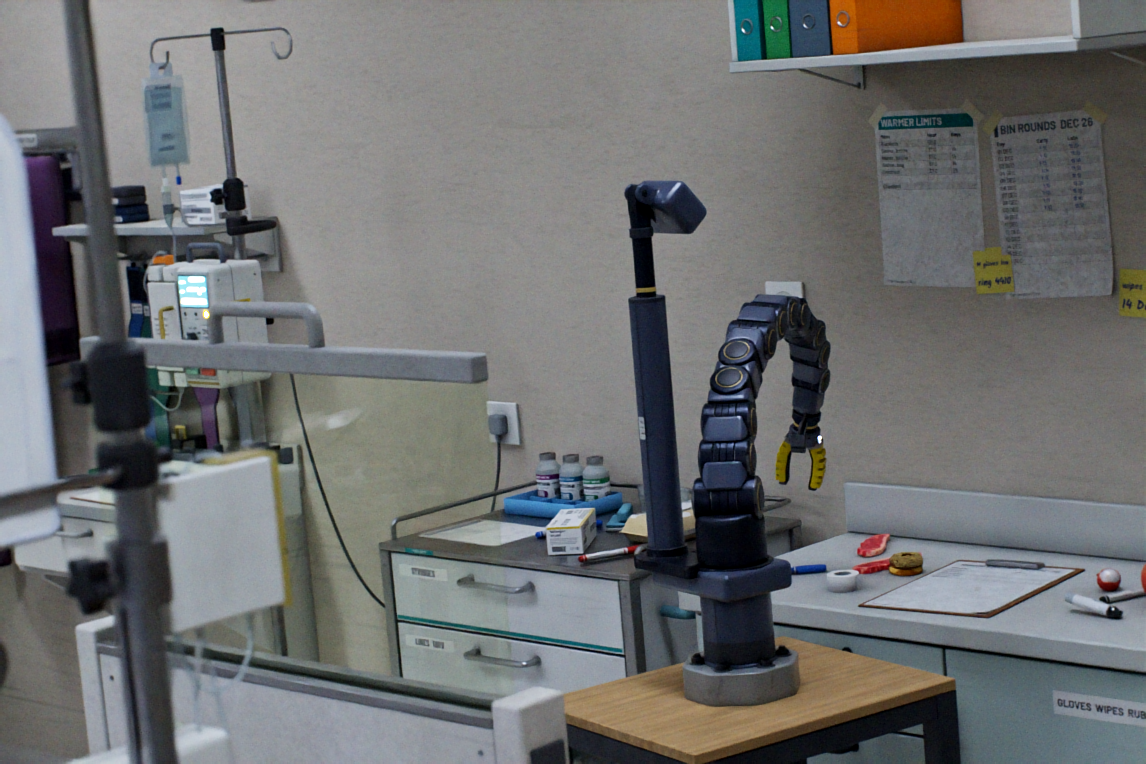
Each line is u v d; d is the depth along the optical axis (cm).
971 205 406.7
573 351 475.7
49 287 566.1
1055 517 402.9
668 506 346.3
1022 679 358.2
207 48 538.0
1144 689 344.1
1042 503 404.2
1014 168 399.8
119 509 167.6
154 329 462.5
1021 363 405.1
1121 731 347.9
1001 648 358.4
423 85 492.7
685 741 324.1
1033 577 386.7
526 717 254.4
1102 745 350.5
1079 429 399.4
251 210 536.4
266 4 522.0
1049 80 392.8
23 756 635.3
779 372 440.9
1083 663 349.1
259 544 178.6
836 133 423.7
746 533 338.8
